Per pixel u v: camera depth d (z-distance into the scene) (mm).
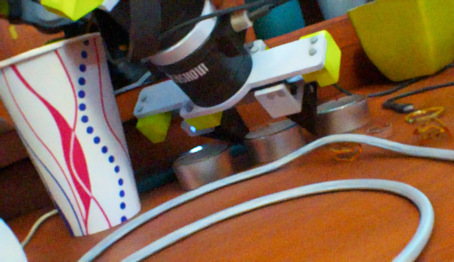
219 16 390
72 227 419
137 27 347
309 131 473
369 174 343
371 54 612
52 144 397
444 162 319
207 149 465
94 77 406
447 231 234
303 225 296
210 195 416
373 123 472
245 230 317
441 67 596
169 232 359
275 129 459
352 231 267
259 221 325
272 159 457
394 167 341
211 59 386
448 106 445
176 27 355
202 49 378
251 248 288
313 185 339
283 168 424
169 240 331
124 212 421
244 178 425
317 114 478
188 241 330
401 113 475
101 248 359
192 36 370
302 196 344
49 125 394
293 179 387
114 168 416
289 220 310
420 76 601
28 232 486
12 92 392
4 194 572
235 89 406
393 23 580
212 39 380
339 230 274
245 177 424
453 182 285
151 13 349
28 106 391
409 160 344
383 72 617
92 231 414
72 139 398
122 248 357
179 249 321
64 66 390
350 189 326
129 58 363
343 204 307
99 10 393
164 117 461
